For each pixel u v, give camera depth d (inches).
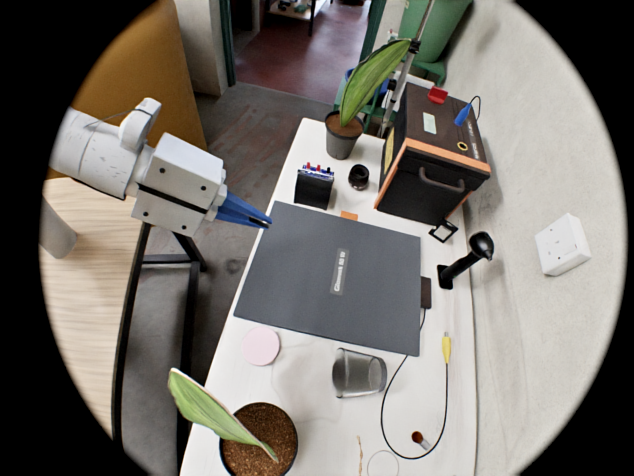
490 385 21.54
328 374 20.63
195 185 11.29
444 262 27.97
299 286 23.05
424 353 22.80
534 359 17.80
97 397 17.42
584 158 16.79
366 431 19.01
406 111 24.60
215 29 62.40
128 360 40.55
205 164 11.87
